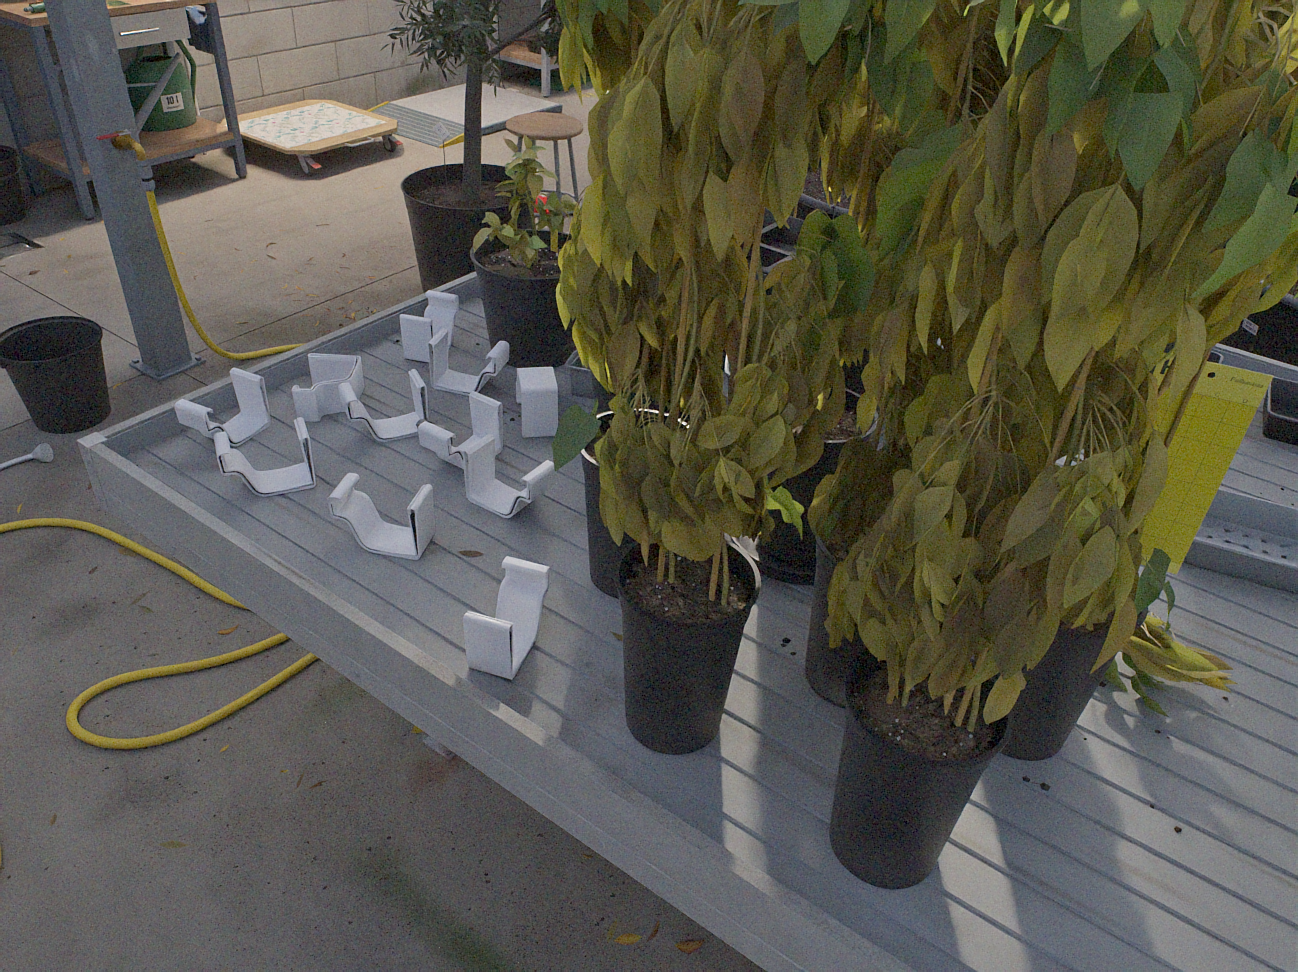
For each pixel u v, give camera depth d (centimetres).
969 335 79.1
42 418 290.6
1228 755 121.4
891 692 96.7
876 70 70.7
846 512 108.2
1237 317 84.5
